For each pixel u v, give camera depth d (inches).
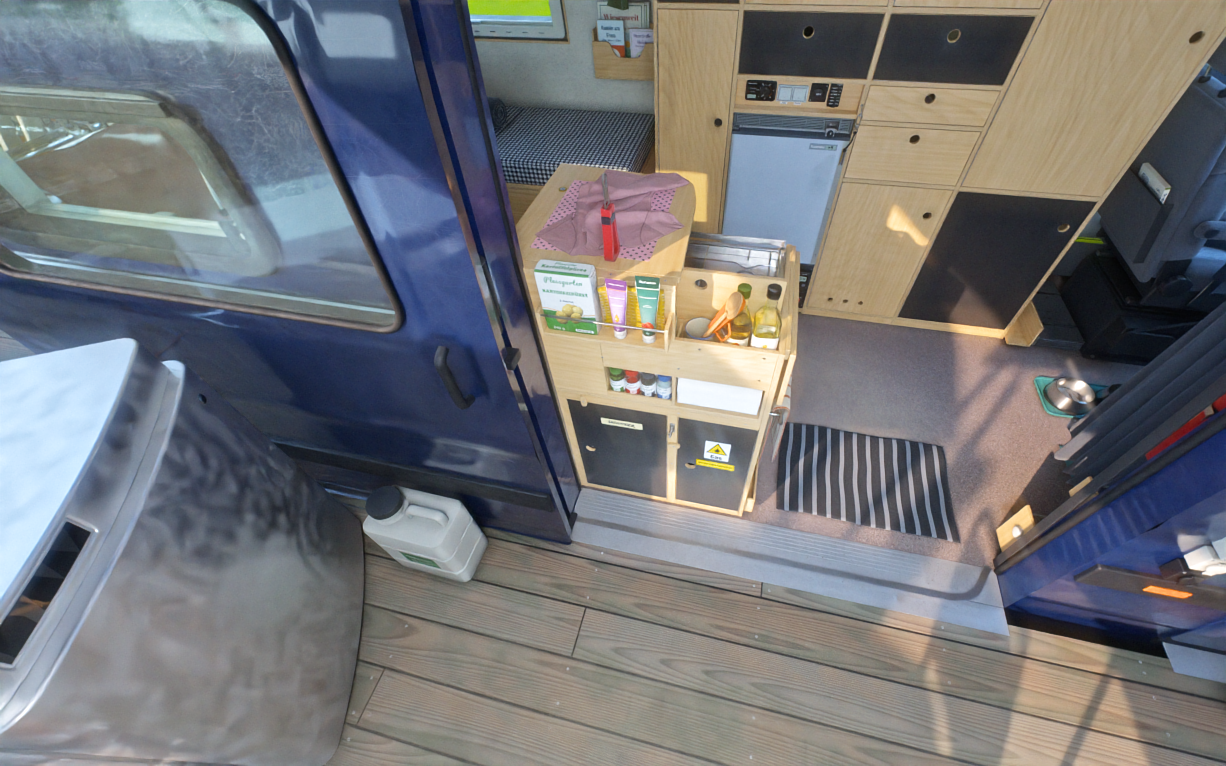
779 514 69.22
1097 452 61.97
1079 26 56.45
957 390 82.73
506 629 60.53
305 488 56.79
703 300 46.37
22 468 32.78
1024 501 69.28
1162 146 68.99
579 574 64.66
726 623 60.16
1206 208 64.57
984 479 71.73
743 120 72.44
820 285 90.69
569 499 68.09
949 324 90.65
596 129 91.15
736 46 65.56
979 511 68.53
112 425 35.44
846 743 52.06
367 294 42.71
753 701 54.78
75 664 29.07
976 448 75.21
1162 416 53.28
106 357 39.61
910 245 80.90
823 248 84.75
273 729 43.52
